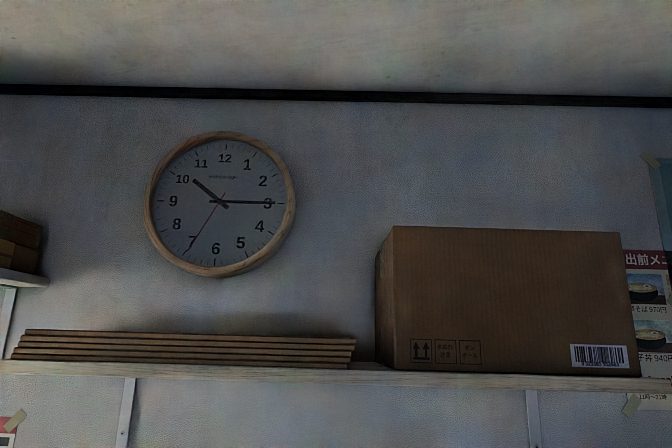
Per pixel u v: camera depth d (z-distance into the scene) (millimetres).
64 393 798
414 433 775
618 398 788
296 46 812
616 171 905
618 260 611
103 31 787
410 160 916
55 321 833
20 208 894
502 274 604
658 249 860
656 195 889
